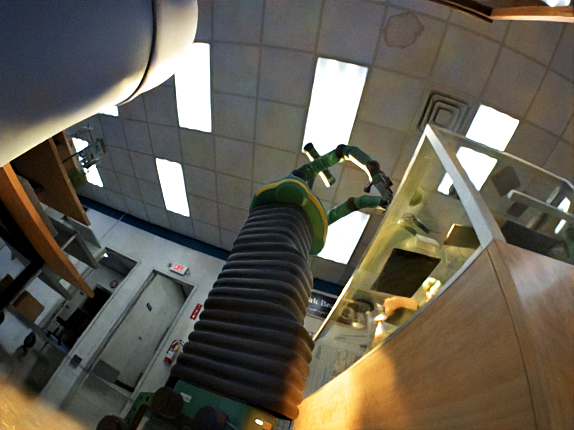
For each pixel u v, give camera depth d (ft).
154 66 1.654
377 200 4.171
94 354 9.827
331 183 6.528
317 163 4.636
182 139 11.475
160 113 10.873
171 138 11.628
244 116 9.830
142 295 13.170
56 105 1.057
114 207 17.395
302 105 8.869
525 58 5.253
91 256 5.586
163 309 17.224
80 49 0.988
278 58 8.023
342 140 9.266
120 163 13.981
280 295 2.999
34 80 0.828
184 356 2.719
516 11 2.000
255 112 9.575
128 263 20.654
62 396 2.528
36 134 1.072
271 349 2.452
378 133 8.627
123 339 11.905
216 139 10.921
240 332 2.750
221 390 2.213
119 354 11.670
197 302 12.942
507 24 4.938
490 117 6.826
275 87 8.723
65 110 1.160
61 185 3.925
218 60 8.623
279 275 3.244
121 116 11.660
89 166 4.642
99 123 12.443
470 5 2.674
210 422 1.735
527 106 6.046
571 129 5.663
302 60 7.846
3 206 2.515
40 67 0.823
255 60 8.291
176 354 10.638
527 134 6.550
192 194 13.641
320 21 6.873
